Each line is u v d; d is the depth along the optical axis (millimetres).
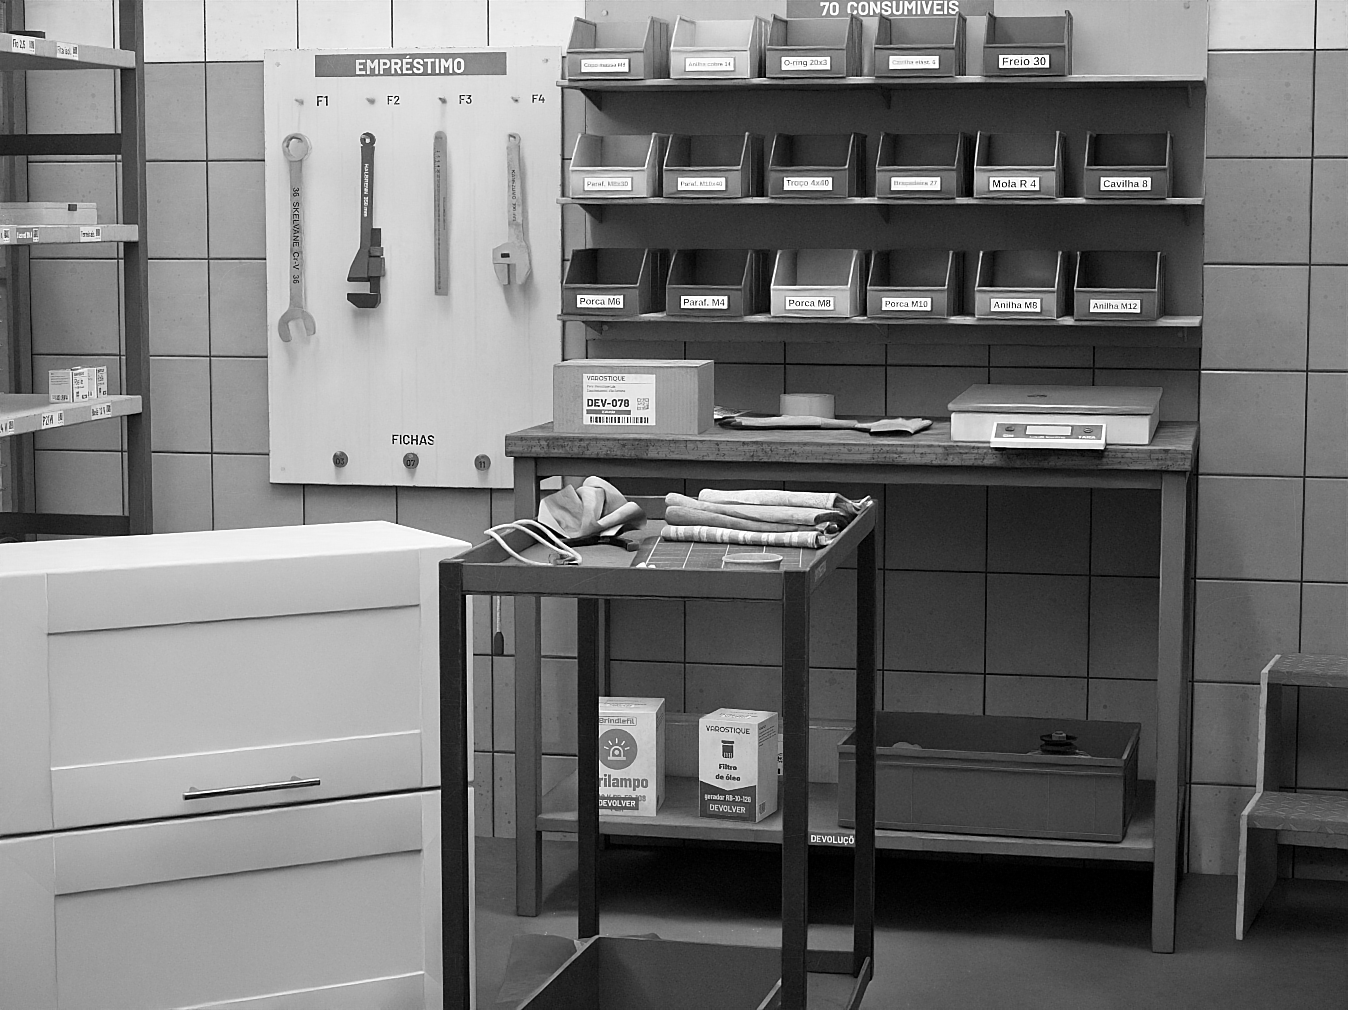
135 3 4893
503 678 5387
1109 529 5094
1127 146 4982
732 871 5147
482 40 5254
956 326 5098
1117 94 4986
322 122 5323
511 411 5303
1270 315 4986
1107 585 5106
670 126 5175
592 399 4723
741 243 5170
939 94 5057
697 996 3726
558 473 4719
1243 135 4961
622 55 4938
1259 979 4415
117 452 5515
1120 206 5007
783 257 5017
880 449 4561
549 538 3735
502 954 4567
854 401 5173
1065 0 4988
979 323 4860
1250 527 5036
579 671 3991
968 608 5169
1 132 5403
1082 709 5142
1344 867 5067
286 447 5414
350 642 4024
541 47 5211
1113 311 4793
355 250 5337
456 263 5295
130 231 4900
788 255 5063
